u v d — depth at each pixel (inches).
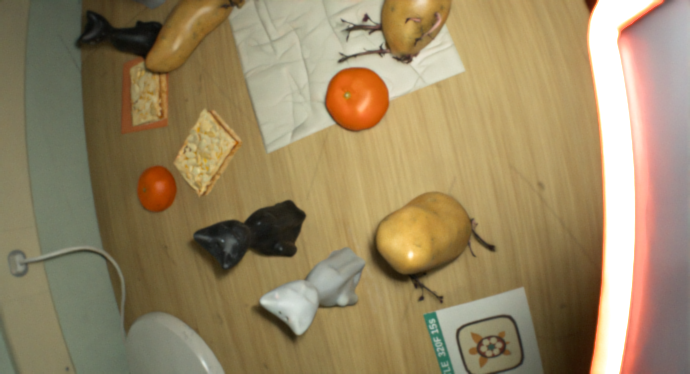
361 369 14.59
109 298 20.81
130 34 15.70
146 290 19.42
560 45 10.76
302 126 14.65
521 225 11.87
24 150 15.99
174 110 17.38
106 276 21.00
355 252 14.27
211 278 17.24
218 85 16.17
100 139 20.20
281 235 13.98
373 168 13.73
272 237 13.40
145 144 18.41
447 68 12.34
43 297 15.64
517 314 12.04
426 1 10.46
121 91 19.09
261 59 15.16
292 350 15.81
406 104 13.05
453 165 12.61
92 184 20.88
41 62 18.44
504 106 11.76
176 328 17.65
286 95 14.82
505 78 11.64
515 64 11.46
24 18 15.92
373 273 14.06
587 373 11.09
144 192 16.65
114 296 21.18
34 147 17.80
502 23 11.45
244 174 15.95
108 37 14.83
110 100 19.58
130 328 19.17
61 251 14.59
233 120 15.97
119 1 19.04
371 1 13.13
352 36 13.55
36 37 18.02
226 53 15.89
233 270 16.65
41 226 17.60
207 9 14.06
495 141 11.99
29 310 14.71
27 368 13.62
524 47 11.26
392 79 13.13
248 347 16.78
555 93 11.03
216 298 17.24
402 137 13.22
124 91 18.93
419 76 12.75
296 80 14.60
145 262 19.19
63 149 19.67
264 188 15.60
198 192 16.44
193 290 17.83
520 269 11.97
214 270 17.11
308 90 14.43
